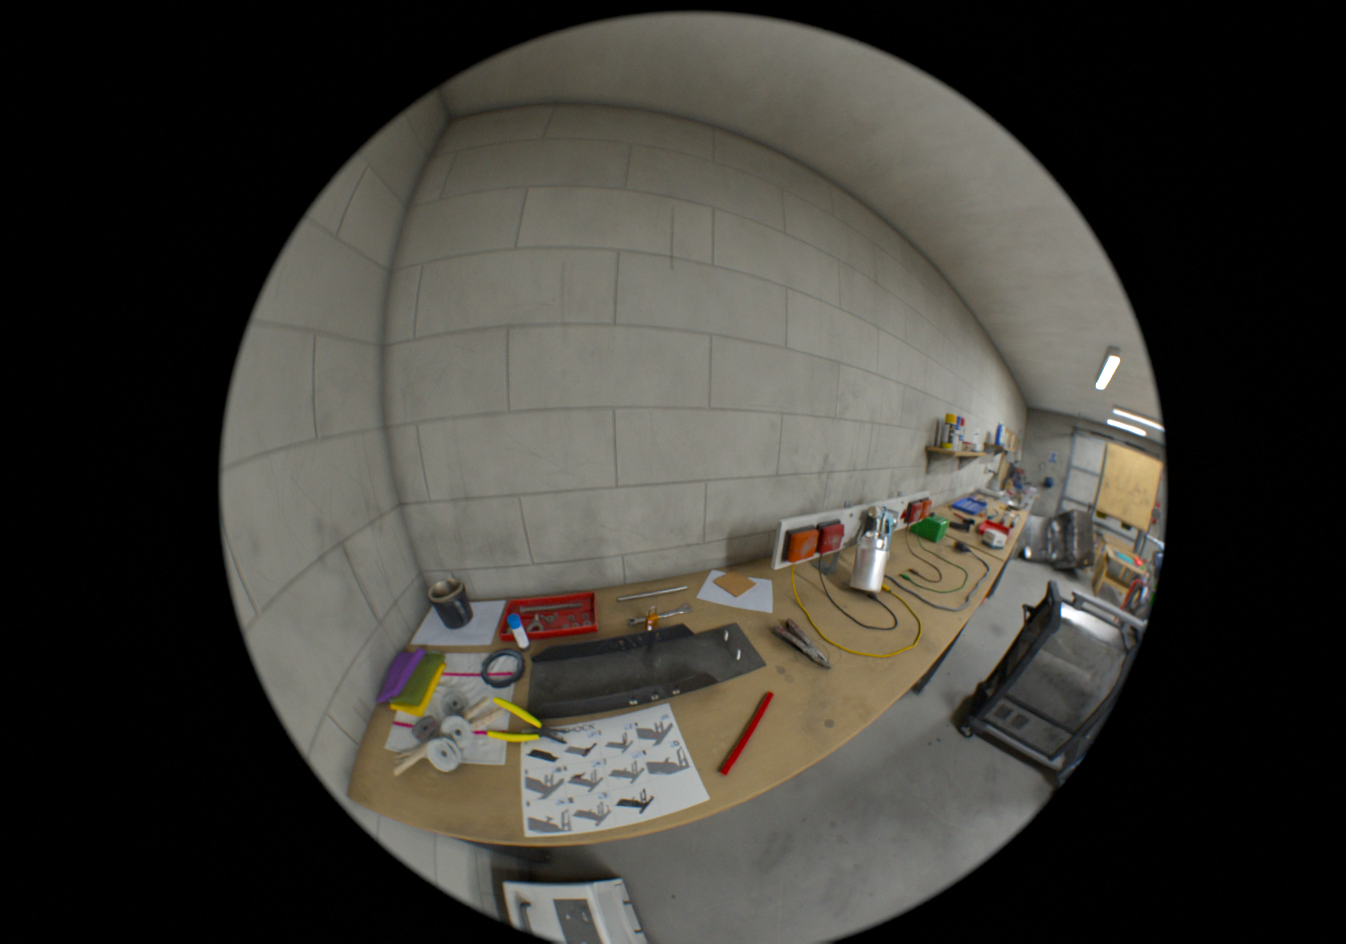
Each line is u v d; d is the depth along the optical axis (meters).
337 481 0.249
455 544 0.536
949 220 0.511
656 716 0.368
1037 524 1.843
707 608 0.656
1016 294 0.683
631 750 0.303
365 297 0.236
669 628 0.530
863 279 0.743
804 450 0.840
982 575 0.665
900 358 0.917
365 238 0.157
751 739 0.326
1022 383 2.005
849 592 0.695
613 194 0.429
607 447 0.621
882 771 0.636
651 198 0.462
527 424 0.539
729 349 0.657
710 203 0.509
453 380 0.446
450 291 0.378
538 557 0.629
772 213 0.568
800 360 0.742
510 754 0.250
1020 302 0.721
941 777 0.482
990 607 1.430
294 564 0.126
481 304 0.420
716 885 0.301
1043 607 0.557
